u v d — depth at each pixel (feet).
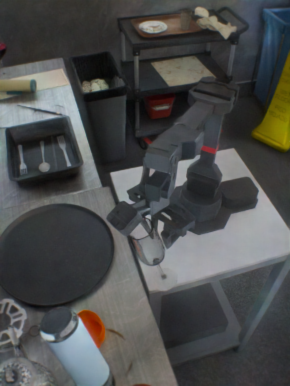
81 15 7.674
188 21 7.811
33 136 4.913
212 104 2.615
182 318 5.266
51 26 7.643
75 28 7.841
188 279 3.313
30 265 3.407
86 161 4.609
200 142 2.231
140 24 7.547
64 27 7.749
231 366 5.547
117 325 3.034
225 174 4.238
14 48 7.727
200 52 9.064
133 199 2.346
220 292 5.908
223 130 9.595
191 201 3.598
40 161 4.601
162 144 2.104
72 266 3.406
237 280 6.599
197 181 3.559
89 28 7.938
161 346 2.912
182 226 2.147
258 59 9.913
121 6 7.794
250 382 5.370
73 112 5.335
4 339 2.929
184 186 3.736
